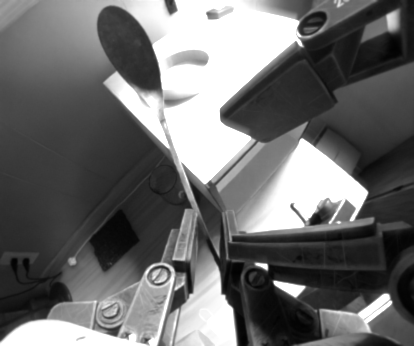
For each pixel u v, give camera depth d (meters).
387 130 0.599
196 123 0.149
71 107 0.244
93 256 0.461
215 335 0.308
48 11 0.121
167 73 0.196
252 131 0.065
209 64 0.155
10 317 0.306
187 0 0.239
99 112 0.297
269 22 0.208
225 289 0.064
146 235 0.450
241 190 0.433
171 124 0.156
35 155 0.237
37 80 0.170
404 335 0.194
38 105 0.194
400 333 0.201
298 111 0.051
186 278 0.060
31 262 0.352
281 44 0.175
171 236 0.079
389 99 0.498
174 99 0.168
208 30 0.231
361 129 0.751
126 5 0.186
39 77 0.170
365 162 0.867
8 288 0.316
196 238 0.087
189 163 0.135
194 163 0.133
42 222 0.329
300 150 0.438
